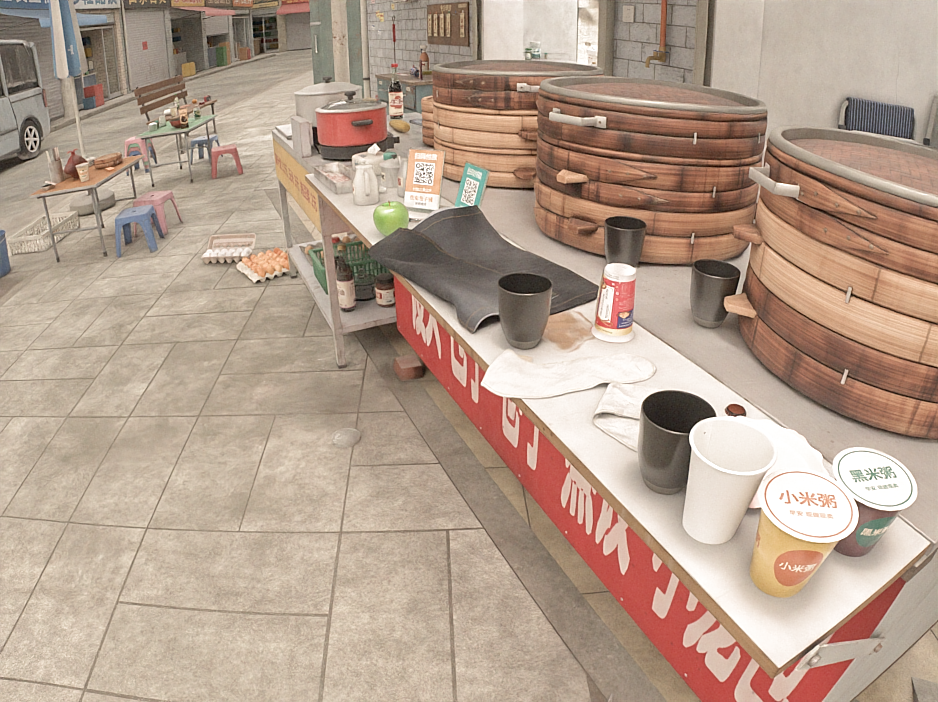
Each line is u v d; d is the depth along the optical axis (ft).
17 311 9.671
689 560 1.917
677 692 3.922
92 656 4.032
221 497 5.768
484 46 13.302
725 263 3.260
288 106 30.655
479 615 4.636
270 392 7.370
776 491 1.716
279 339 8.515
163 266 11.128
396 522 5.532
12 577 4.609
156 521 5.432
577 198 4.078
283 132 8.495
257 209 14.033
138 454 6.295
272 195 15.033
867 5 7.417
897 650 3.055
